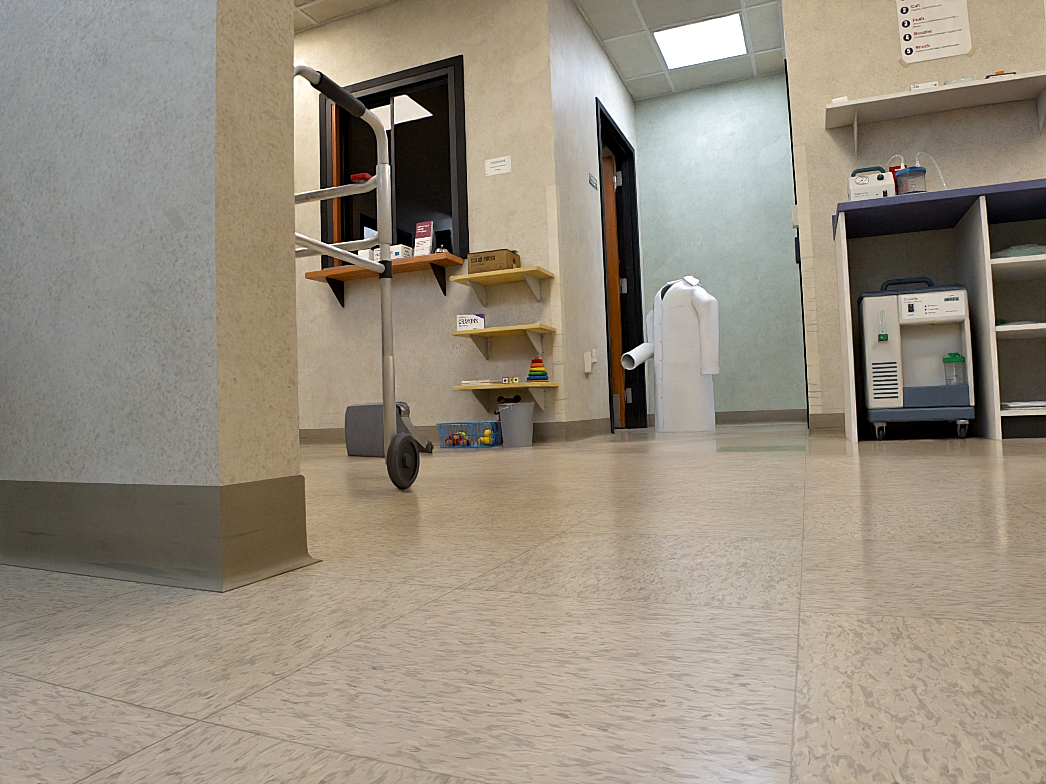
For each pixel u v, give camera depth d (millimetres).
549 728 353
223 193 697
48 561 778
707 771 302
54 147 797
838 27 3006
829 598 562
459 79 3753
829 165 3018
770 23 4314
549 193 3542
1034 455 1691
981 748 304
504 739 342
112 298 746
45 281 796
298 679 430
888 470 1516
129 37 748
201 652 484
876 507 1015
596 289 4134
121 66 751
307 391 4138
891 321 2517
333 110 4095
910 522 880
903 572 631
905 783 281
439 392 3779
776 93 4991
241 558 693
